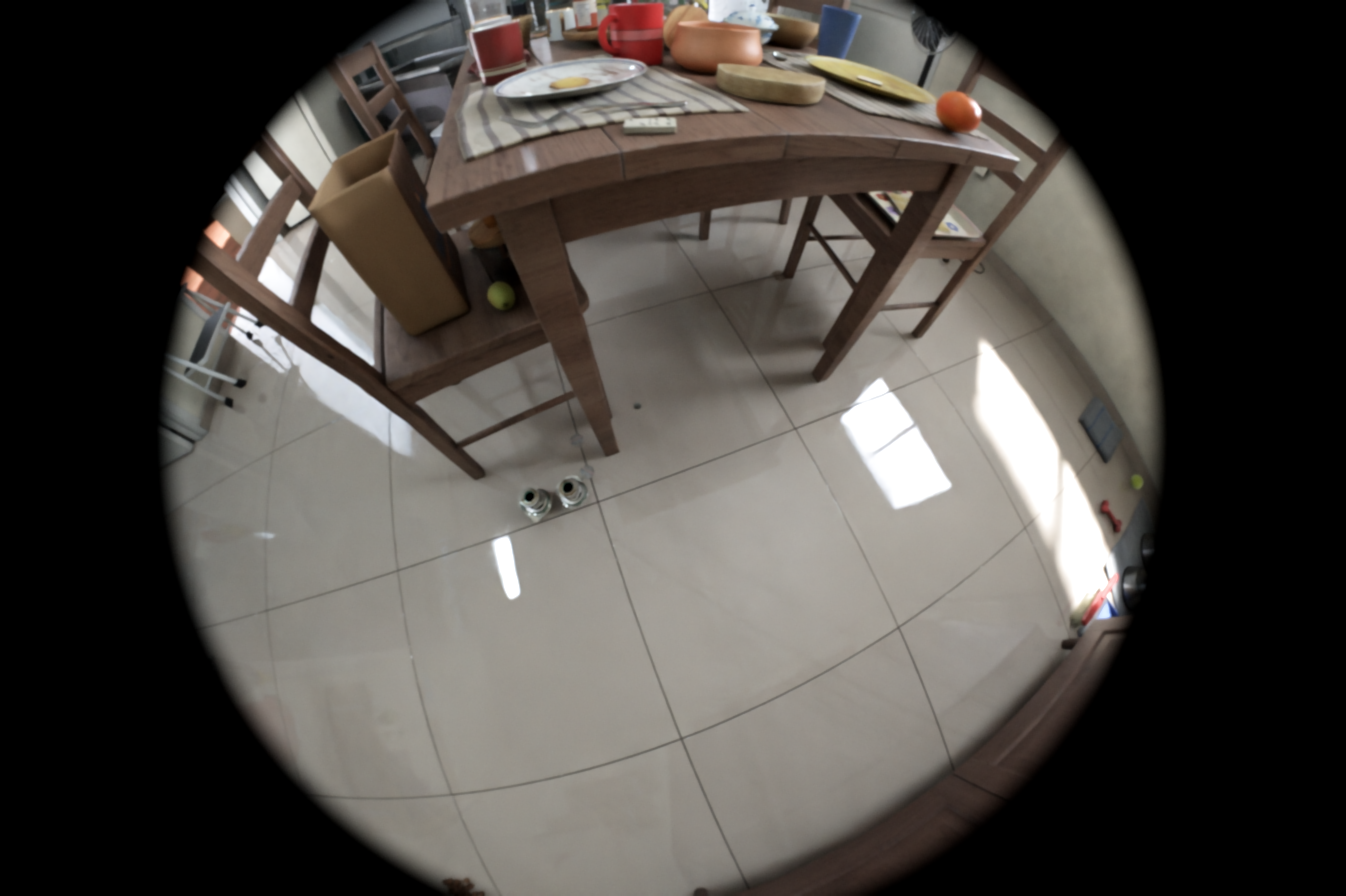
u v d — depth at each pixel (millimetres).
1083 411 990
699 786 604
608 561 821
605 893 476
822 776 598
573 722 667
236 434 986
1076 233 863
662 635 750
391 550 824
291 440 969
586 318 1148
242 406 1044
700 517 864
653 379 1039
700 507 875
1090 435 930
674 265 1258
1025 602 724
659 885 489
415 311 510
